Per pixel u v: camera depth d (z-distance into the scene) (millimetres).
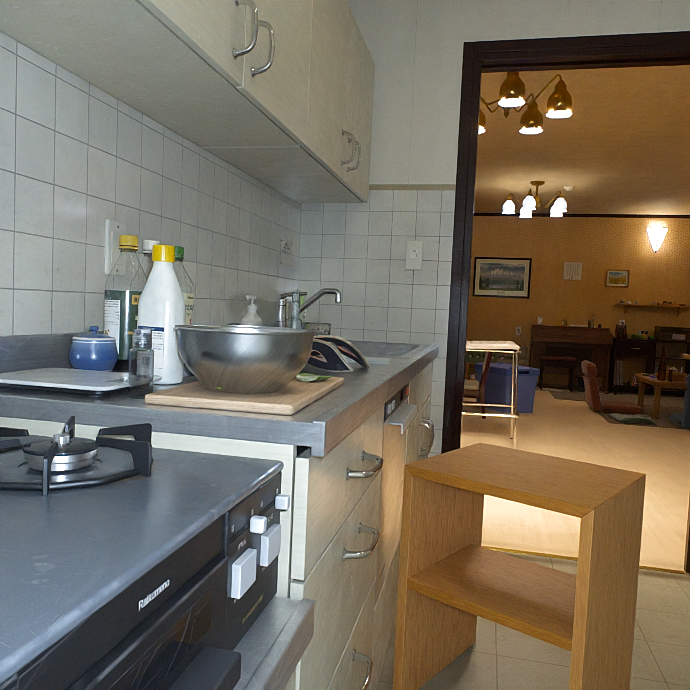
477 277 8883
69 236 1231
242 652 653
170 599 501
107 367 1127
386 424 1403
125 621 435
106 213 1344
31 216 1126
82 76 1219
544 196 7407
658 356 8122
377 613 1435
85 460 673
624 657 1536
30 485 589
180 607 499
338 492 956
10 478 615
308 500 788
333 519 933
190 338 865
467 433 5134
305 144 1671
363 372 1399
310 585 822
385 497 1454
